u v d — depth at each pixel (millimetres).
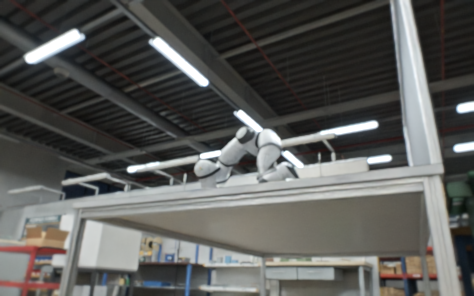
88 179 6985
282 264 4355
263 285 2735
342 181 870
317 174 5238
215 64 7860
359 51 7591
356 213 1213
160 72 8781
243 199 1002
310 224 1450
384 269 11121
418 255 2320
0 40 7670
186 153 13917
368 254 2473
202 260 5745
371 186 843
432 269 10463
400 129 11199
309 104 9881
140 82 8842
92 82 8234
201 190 1059
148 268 6270
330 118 10743
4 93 9445
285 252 2668
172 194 1105
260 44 7199
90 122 11481
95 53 7966
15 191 8323
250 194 988
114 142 12665
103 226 4066
